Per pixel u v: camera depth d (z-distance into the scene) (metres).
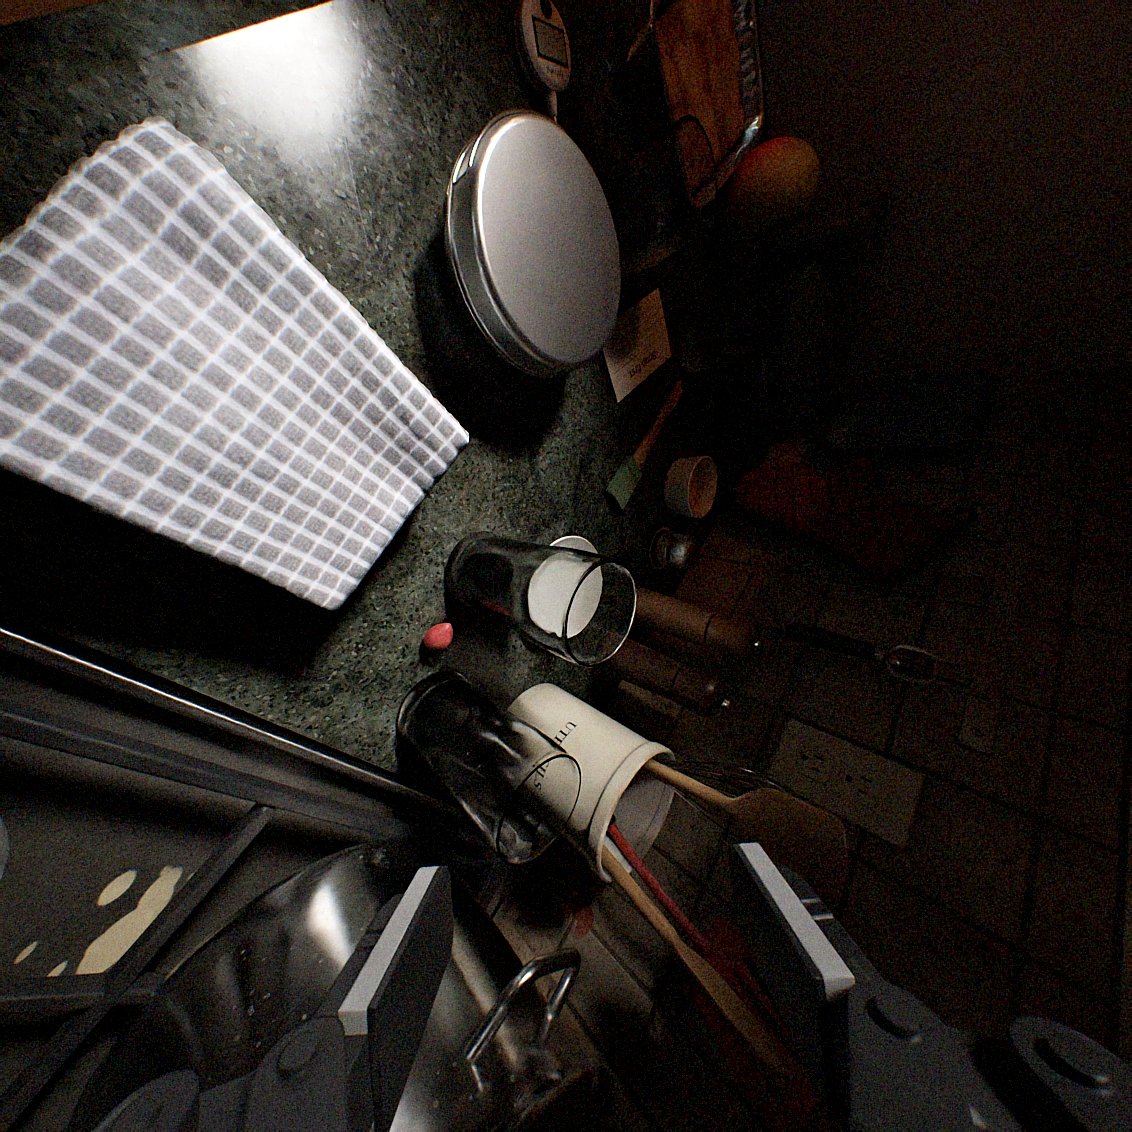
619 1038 0.349
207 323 0.164
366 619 0.300
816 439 0.713
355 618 0.295
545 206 0.258
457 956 0.233
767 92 0.531
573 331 0.296
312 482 0.203
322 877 0.258
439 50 0.258
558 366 0.296
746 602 0.567
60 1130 0.241
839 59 0.480
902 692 0.418
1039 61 0.412
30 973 0.218
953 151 0.483
